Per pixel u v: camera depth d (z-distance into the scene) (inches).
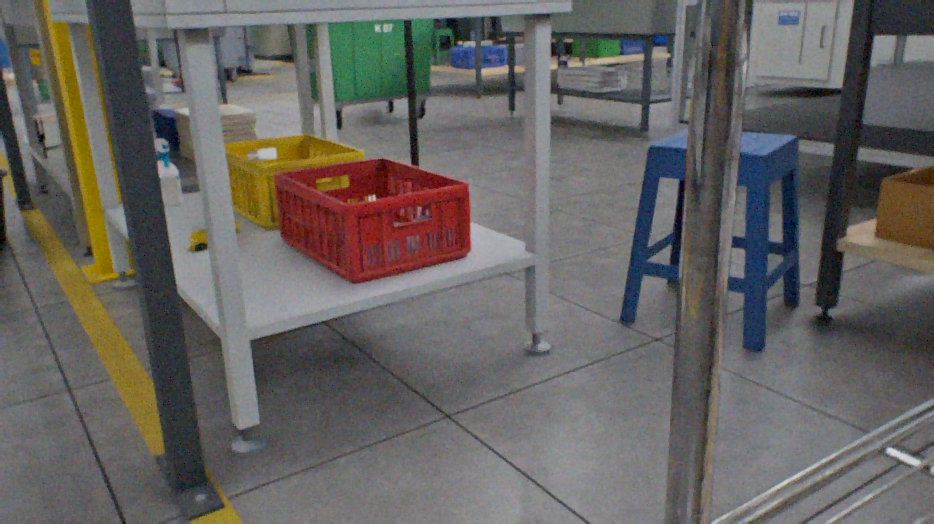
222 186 50.91
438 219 64.94
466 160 157.88
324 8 50.63
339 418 61.09
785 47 228.83
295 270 65.85
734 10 13.22
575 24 181.72
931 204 68.59
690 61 366.37
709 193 14.23
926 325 74.65
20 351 75.10
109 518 50.15
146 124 45.16
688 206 14.62
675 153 71.33
